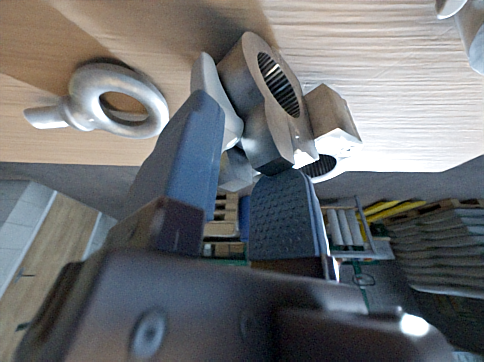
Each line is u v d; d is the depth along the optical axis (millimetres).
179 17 135
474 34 108
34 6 133
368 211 3049
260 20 136
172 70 169
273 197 104
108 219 3601
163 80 177
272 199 103
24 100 201
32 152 285
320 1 128
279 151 92
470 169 2001
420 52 159
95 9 133
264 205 107
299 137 120
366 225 2426
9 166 1944
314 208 88
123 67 160
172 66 165
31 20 140
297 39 147
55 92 191
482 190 2487
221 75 114
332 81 179
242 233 2448
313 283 53
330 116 141
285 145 100
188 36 145
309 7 130
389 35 147
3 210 2051
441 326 4810
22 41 152
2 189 2156
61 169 1989
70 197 2718
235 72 106
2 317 2030
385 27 142
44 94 194
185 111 63
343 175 2105
